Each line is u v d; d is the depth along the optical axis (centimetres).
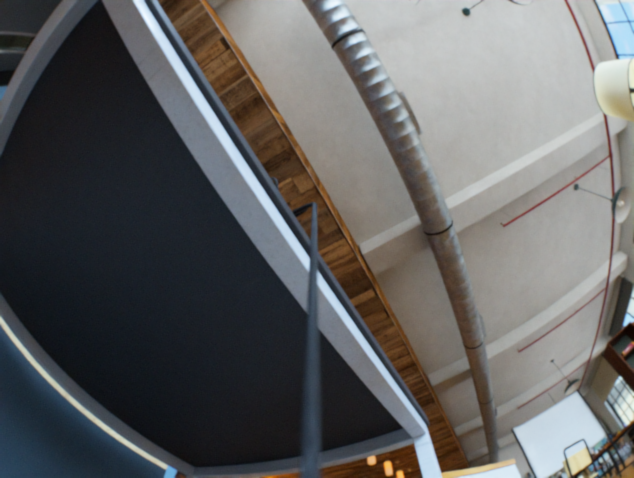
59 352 53.5
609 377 387.0
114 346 50.0
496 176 253.3
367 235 295.0
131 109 30.3
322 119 243.8
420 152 202.1
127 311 45.3
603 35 148.8
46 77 25.4
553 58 199.3
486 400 359.5
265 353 49.1
